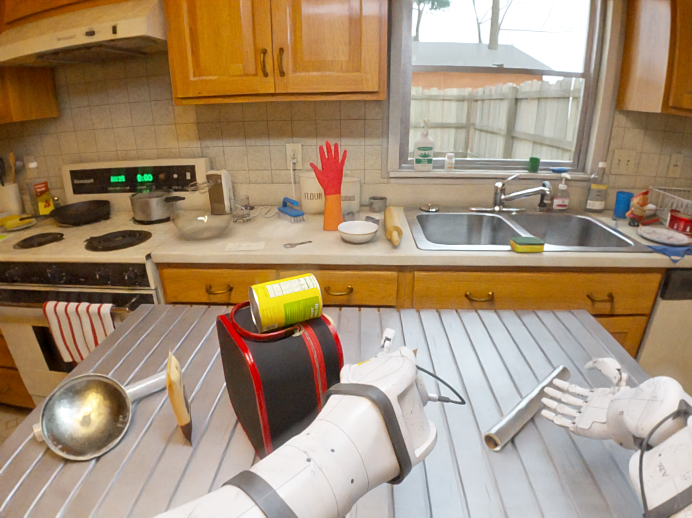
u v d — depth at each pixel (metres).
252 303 0.602
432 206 1.689
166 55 1.540
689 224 1.303
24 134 1.686
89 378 0.721
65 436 0.645
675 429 0.348
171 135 1.673
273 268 1.245
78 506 0.535
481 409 0.752
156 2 1.164
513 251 1.197
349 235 1.238
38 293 1.261
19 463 0.593
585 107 1.609
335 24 1.205
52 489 0.556
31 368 1.408
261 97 1.323
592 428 0.493
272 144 1.673
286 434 0.588
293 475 0.277
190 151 1.699
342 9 1.186
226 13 1.201
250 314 0.646
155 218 1.512
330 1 1.178
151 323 1.064
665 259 1.144
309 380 0.586
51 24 1.165
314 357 0.586
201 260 1.217
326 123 1.629
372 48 1.229
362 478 0.309
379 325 1.072
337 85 1.280
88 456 0.627
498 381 0.829
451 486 0.592
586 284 1.195
